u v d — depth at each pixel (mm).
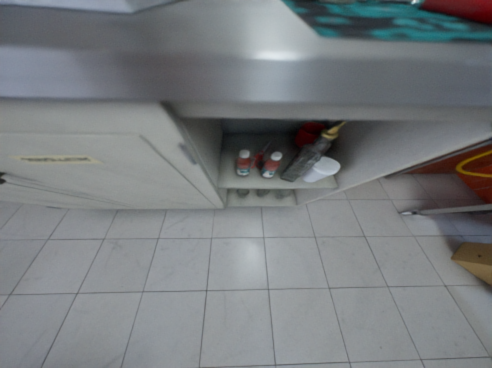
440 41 110
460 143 221
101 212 898
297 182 495
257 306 673
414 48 99
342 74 97
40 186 371
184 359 578
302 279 735
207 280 724
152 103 127
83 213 891
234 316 652
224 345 602
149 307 660
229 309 664
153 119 146
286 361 582
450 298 709
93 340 599
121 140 177
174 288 701
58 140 176
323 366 578
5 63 89
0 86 104
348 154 446
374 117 165
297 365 577
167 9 150
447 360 596
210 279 725
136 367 563
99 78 99
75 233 827
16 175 290
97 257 764
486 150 800
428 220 928
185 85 104
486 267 696
